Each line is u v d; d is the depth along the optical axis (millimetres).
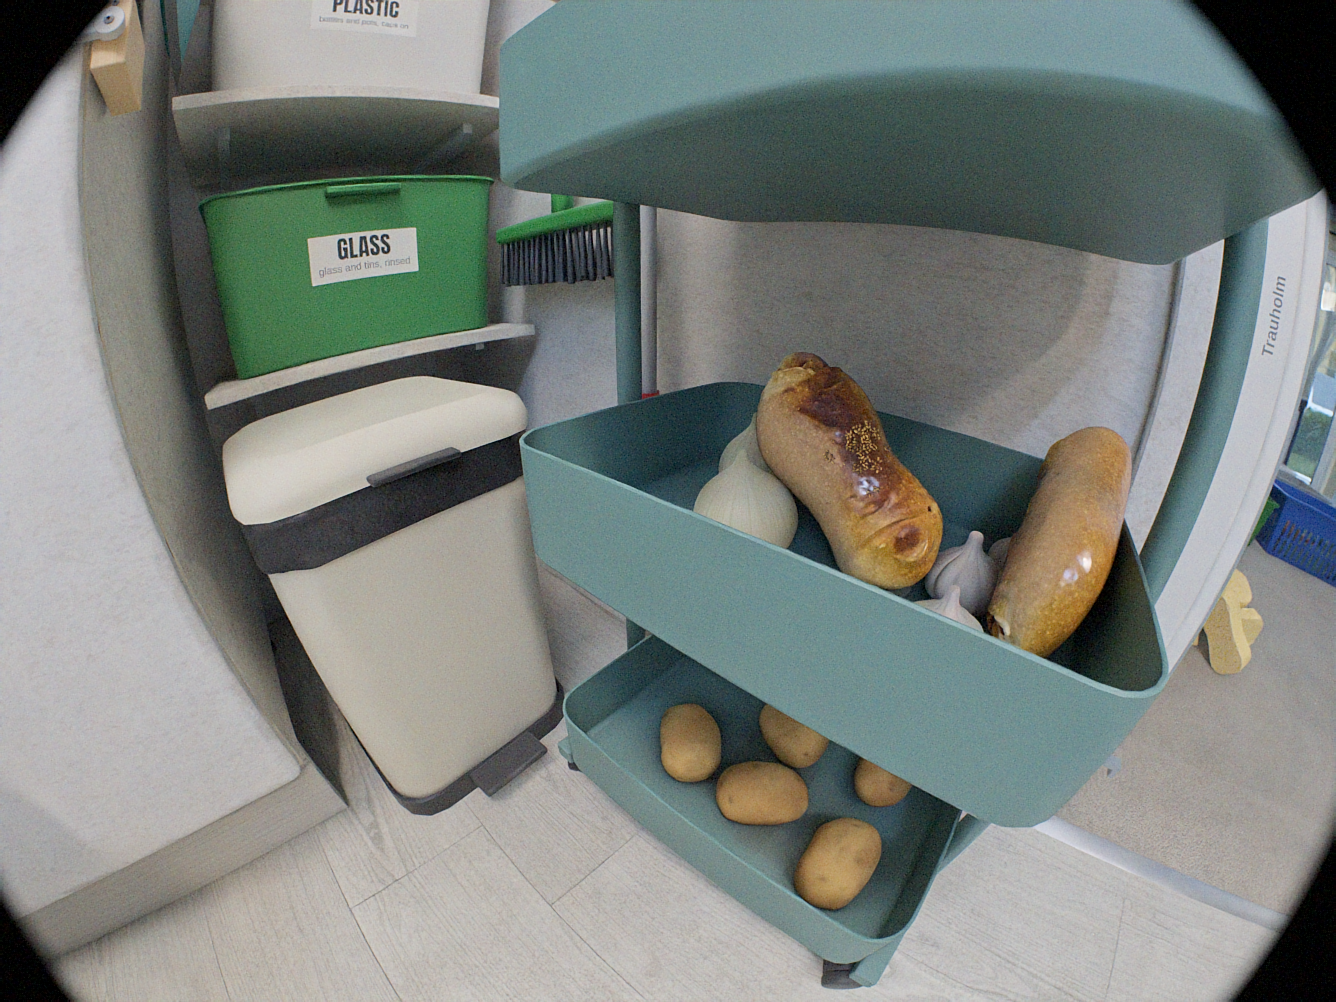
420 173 701
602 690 490
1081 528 178
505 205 653
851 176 187
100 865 179
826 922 247
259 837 369
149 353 278
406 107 426
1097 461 201
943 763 151
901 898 297
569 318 646
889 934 252
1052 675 112
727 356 489
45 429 140
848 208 267
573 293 620
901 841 357
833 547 288
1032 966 260
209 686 273
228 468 293
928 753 155
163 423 299
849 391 284
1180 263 165
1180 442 204
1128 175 82
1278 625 576
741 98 115
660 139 157
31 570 144
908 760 163
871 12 75
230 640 322
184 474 344
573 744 433
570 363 681
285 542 284
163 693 240
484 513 428
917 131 113
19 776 126
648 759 468
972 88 74
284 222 389
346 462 305
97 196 133
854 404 280
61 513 160
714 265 454
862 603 158
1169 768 405
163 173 338
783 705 205
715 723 467
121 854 200
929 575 271
